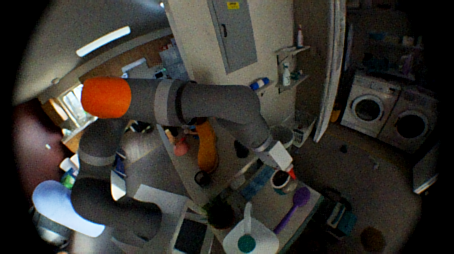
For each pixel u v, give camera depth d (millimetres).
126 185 1745
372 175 944
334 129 1640
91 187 301
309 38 1173
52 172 1480
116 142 347
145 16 1821
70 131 2350
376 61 941
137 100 265
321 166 1291
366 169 1026
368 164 1055
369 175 962
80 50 1463
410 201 529
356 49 1347
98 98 219
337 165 1221
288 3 996
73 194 252
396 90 795
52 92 1888
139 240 431
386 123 1031
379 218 621
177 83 304
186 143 772
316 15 952
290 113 1879
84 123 2726
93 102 216
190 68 751
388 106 944
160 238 471
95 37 1460
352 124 1481
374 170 970
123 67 2849
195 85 296
